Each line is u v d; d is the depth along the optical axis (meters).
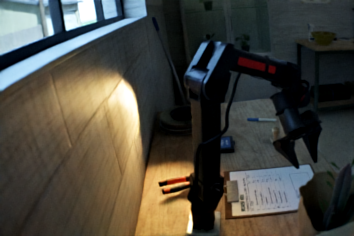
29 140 0.305
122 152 0.731
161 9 2.707
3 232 0.219
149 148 1.151
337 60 3.220
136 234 0.702
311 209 0.499
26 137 0.298
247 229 0.668
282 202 0.730
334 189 0.409
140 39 1.231
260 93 2.897
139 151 0.948
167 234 0.692
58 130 0.387
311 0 2.919
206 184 0.628
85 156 0.479
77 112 0.467
